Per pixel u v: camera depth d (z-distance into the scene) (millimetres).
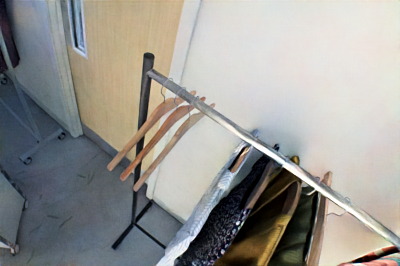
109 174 1967
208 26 741
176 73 918
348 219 904
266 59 704
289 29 616
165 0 846
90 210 1735
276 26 630
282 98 754
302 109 738
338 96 650
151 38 996
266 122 846
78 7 1256
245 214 545
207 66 838
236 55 750
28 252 1410
